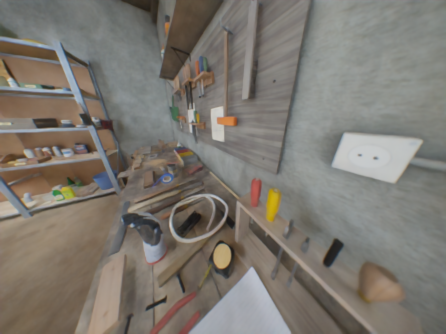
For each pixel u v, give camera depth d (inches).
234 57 16.51
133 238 15.65
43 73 50.33
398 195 7.59
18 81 47.67
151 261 12.75
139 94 70.97
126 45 61.68
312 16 9.44
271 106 13.10
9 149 51.64
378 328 4.85
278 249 14.58
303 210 13.38
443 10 5.39
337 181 10.21
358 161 7.87
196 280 11.66
